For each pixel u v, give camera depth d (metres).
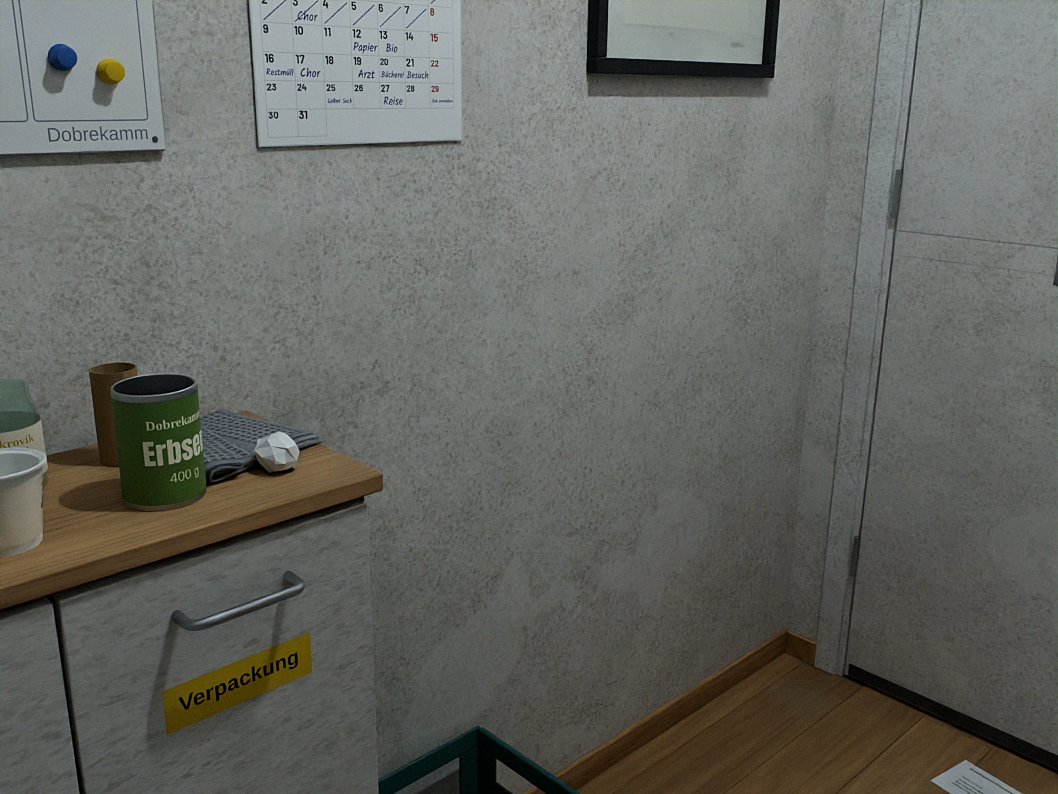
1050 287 1.729
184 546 0.860
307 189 1.193
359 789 1.075
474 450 1.479
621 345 1.661
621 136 1.551
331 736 1.031
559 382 1.575
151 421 0.872
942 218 1.842
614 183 1.563
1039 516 1.819
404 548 1.425
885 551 2.060
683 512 1.896
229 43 1.088
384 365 1.330
